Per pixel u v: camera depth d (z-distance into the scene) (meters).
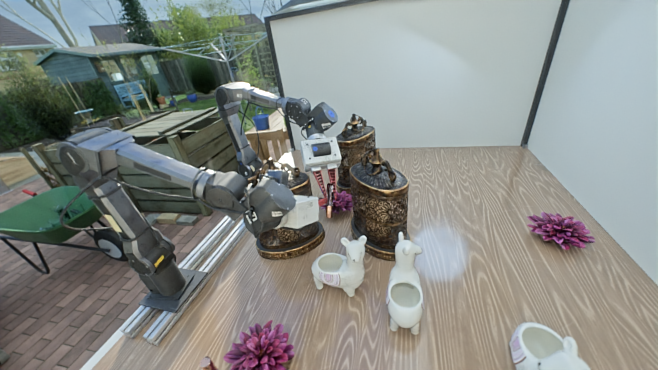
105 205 0.531
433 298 0.610
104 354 0.605
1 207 3.596
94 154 0.439
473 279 0.639
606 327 0.507
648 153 0.595
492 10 0.989
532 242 0.712
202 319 0.647
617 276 0.594
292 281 0.710
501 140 1.225
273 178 0.510
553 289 0.588
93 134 0.475
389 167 0.634
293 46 1.256
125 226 0.563
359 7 1.099
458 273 0.659
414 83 1.197
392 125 1.328
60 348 1.591
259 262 0.790
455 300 0.598
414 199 0.961
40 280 2.160
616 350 0.472
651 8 0.601
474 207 0.874
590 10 0.803
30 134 7.168
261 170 0.694
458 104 1.193
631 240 0.631
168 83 12.187
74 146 0.439
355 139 0.946
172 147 2.269
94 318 1.750
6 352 1.618
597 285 0.582
